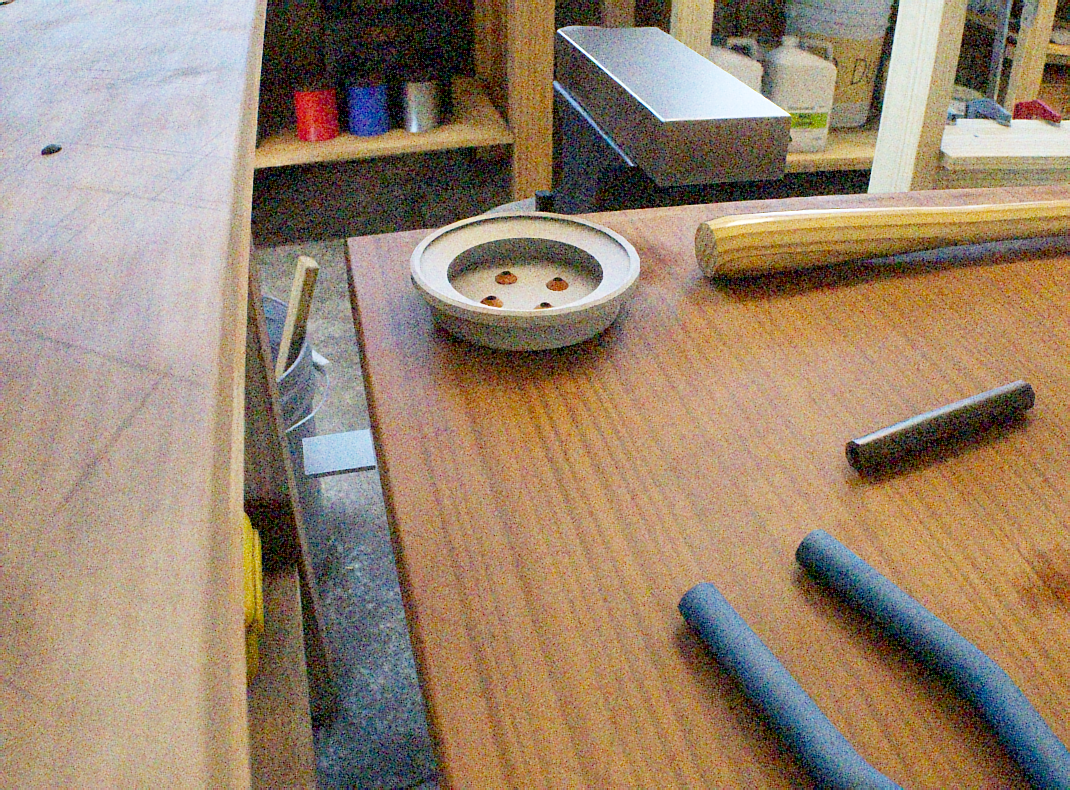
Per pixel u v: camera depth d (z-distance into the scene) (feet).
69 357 0.623
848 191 8.275
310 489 3.952
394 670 3.842
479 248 1.404
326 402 5.415
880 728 0.762
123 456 0.534
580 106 2.341
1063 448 1.091
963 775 0.719
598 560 0.931
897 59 3.546
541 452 1.072
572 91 2.397
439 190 8.033
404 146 6.691
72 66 1.310
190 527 0.486
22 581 0.447
